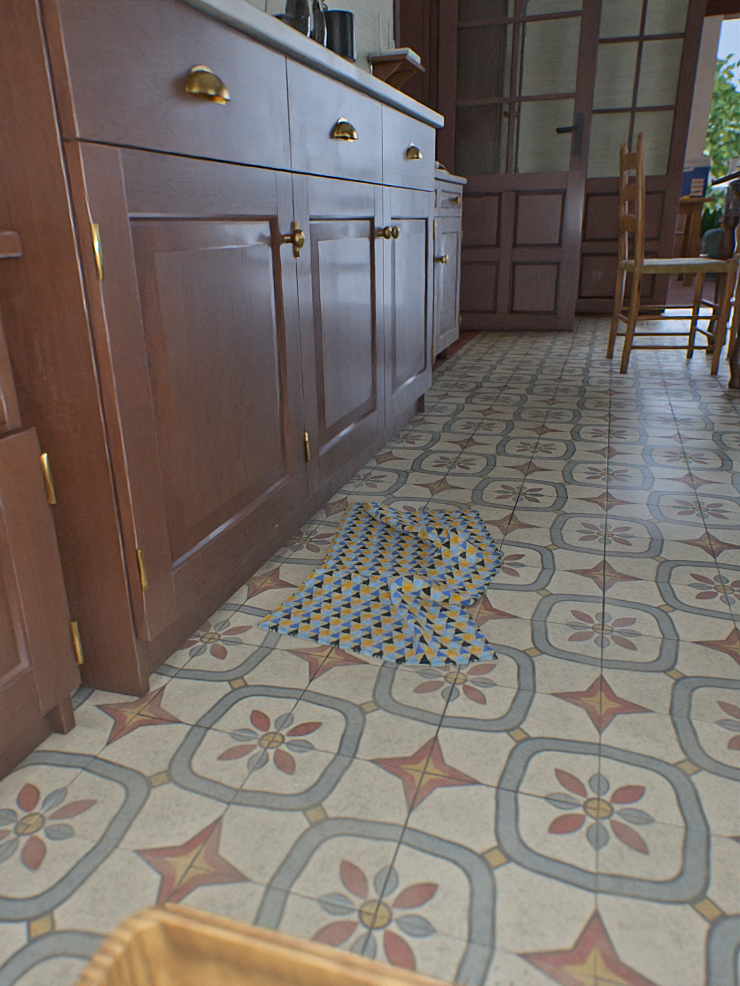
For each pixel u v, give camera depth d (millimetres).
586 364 3343
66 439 926
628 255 4901
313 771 891
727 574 1361
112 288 862
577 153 3961
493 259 4254
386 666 1099
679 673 1070
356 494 1798
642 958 666
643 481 1846
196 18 985
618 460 2010
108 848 791
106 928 704
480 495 1774
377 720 979
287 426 1387
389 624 1203
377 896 728
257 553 1400
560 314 4254
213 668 1102
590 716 981
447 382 3036
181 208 985
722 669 1078
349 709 1002
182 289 1004
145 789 871
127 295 890
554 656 1115
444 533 1470
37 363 901
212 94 994
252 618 1239
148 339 949
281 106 1245
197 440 1075
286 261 1314
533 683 1051
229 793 861
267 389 1286
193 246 1024
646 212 4798
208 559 1135
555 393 2800
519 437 2243
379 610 1248
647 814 821
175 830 811
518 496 1766
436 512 1665
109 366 874
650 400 2659
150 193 918
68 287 852
